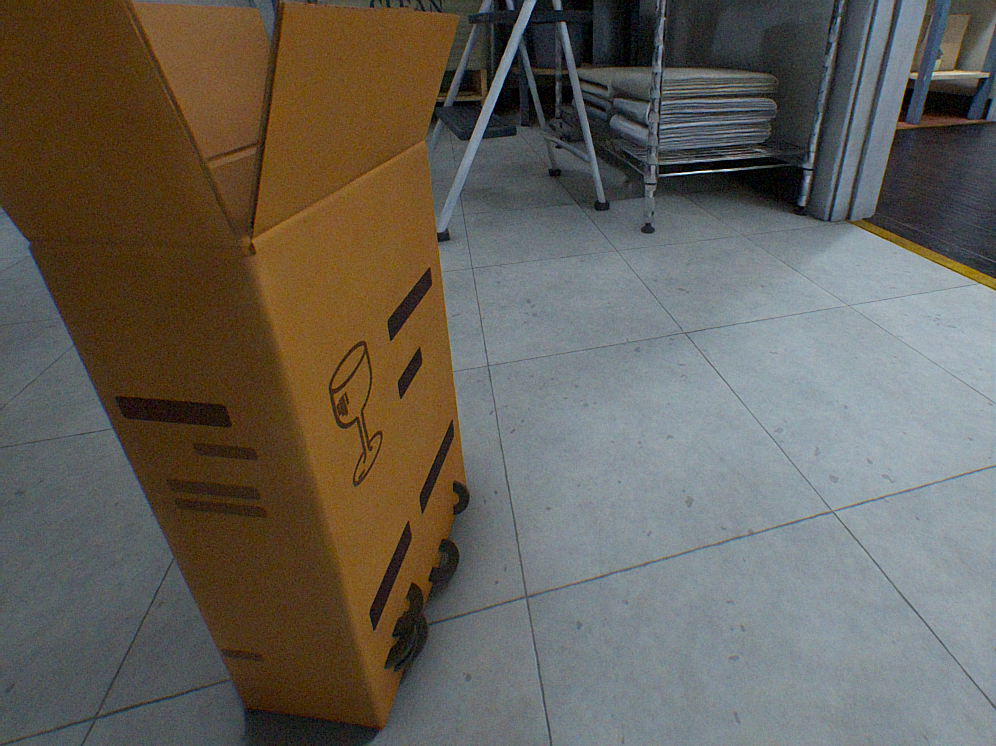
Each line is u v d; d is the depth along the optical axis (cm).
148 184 17.6
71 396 62.5
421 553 38.0
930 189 137.2
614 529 45.2
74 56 15.2
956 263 94.2
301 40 17.0
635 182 146.0
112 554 43.5
